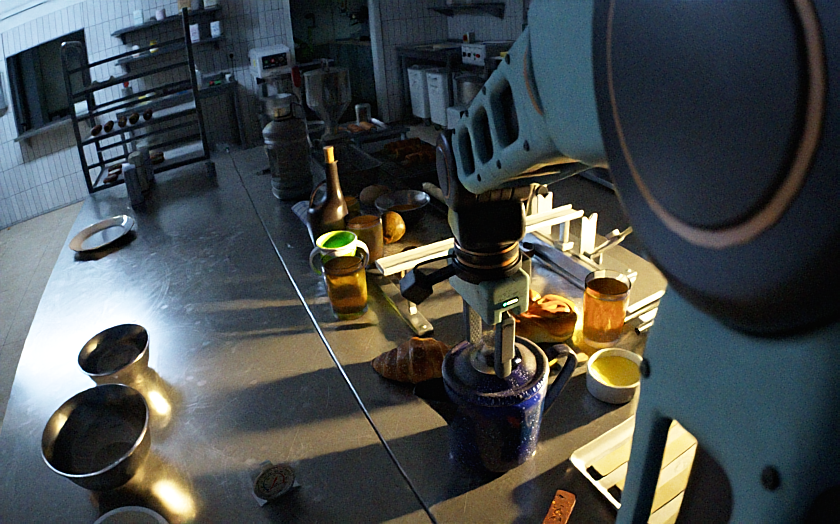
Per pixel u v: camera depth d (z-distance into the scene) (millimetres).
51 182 4408
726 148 74
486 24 5080
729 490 103
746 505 81
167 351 889
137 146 4352
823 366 65
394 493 600
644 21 91
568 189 3738
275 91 5019
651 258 112
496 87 272
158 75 4582
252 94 5150
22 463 596
